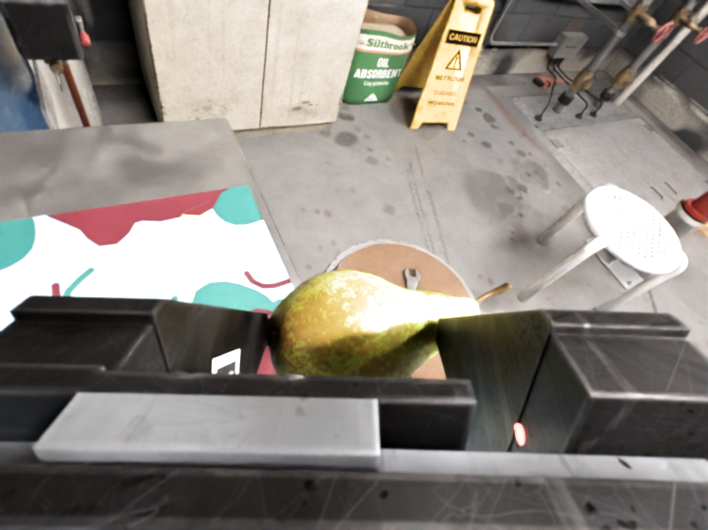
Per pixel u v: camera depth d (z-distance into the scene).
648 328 0.069
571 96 2.614
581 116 2.752
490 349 0.100
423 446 0.057
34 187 0.356
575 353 0.066
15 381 0.053
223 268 0.364
